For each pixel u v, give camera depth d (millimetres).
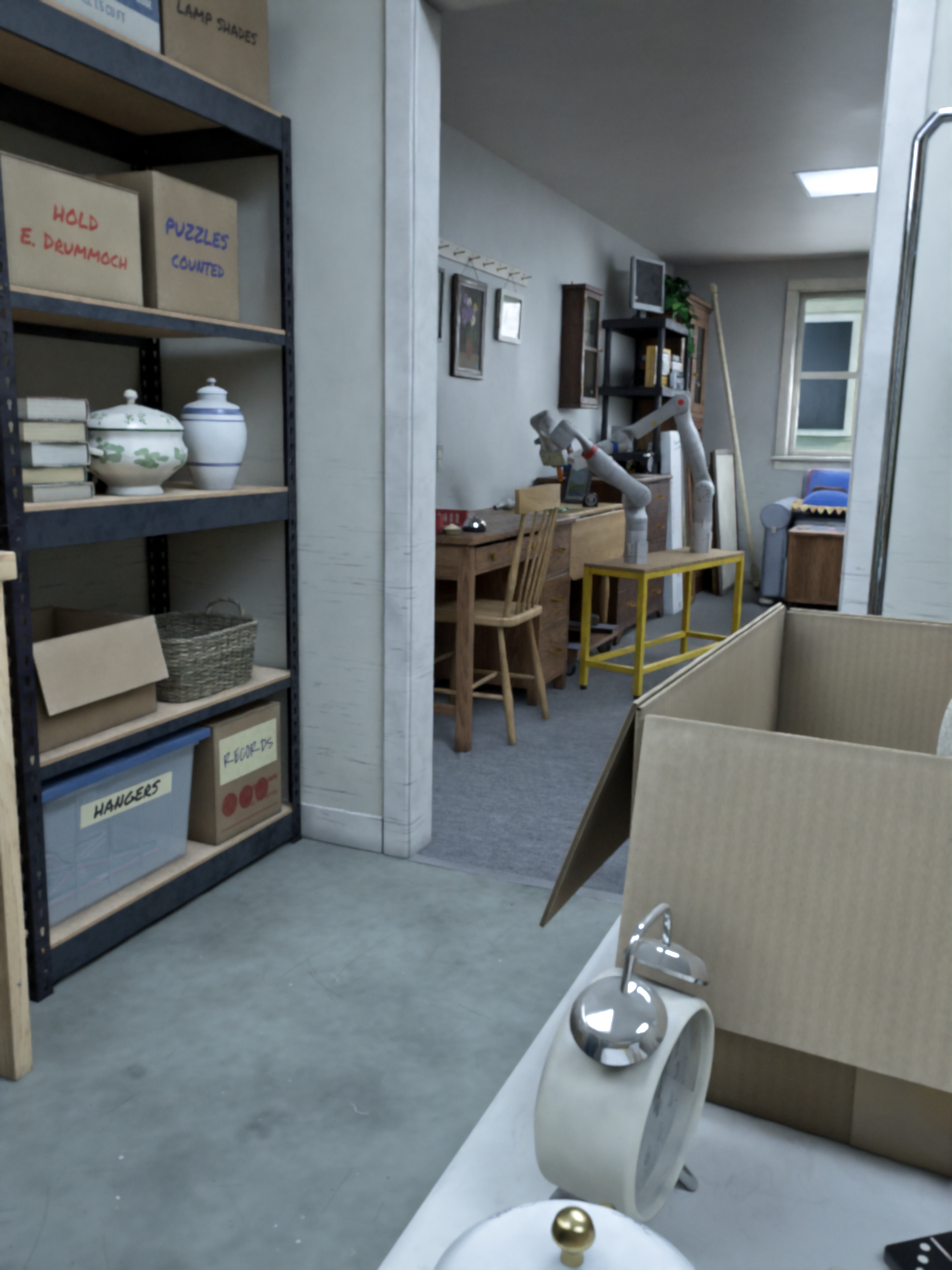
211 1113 1720
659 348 6203
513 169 4928
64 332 2527
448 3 2412
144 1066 1842
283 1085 1795
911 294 1799
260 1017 1998
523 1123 560
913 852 496
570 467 4849
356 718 2745
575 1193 461
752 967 523
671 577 6424
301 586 2747
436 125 2499
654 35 3291
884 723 885
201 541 2854
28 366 2464
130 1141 1651
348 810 2803
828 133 4324
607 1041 434
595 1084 444
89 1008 2020
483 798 3199
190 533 2865
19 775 1957
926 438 2088
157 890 2332
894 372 1826
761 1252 476
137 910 2278
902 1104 529
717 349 7751
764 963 521
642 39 3326
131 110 2456
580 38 3325
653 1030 437
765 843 525
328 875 2631
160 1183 1562
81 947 2134
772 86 3753
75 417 2070
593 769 3494
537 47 3409
